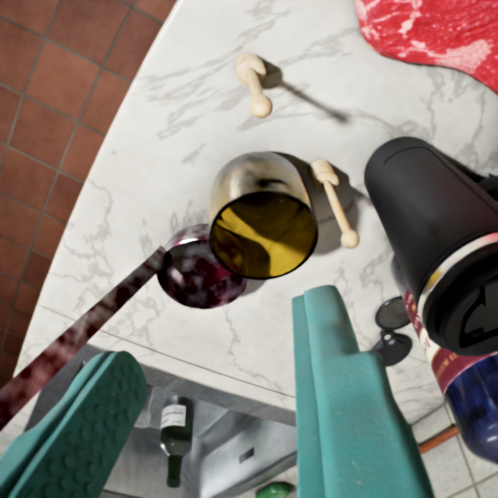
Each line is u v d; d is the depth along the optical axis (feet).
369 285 1.396
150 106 0.974
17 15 3.125
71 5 3.142
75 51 3.416
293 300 0.298
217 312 1.445
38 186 4.289
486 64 0.866
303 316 0.266
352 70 0.937
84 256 1.261
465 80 0.948
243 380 1.723
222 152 1.064
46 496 0.192
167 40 0.875
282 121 1.017
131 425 0.307
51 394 1.760
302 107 0.995
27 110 3.730
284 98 0.979
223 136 1.036
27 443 0.221
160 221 1.192
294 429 2.362
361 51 0.906
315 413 0.169
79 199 1.133
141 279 0.965
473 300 0.619
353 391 0.171
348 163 1.099
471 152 1.083
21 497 0.177
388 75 0.944
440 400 1.968
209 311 1.440
